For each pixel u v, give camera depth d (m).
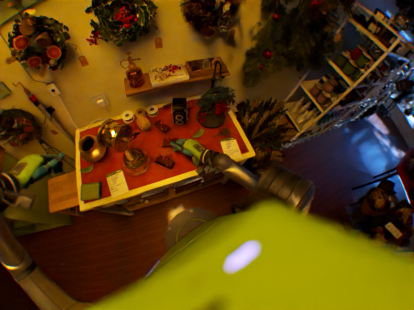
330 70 1.344
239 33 0.747
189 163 0.851
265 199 0.259
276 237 0.052
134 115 0.951
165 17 0.559
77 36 0.467
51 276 0.973
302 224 0.053
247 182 0.588
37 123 0.701
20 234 0.992
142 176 0.797
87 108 0.807
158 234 1.317
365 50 0.733
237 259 0.051
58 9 0.340
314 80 1.291
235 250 0.055
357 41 1.011
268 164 1.091
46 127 0.760
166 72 0.783
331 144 1.922
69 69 0.567
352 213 1.372
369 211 1.065
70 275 1.027
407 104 2.176
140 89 0.722
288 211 0.063
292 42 0.675
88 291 0.996
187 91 1.024
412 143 2.085
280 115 1.275
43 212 0.918
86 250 1.163
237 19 0.667
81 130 0.838
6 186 0.167
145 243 1.271
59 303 0.180
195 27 0.648
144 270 1.167
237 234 0.062
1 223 0.150
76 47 0.472
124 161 0.766
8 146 0.685
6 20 0.229
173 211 1.419
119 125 0.543
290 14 0.627
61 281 0.978
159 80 0.753
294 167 1.720
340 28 0.674
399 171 1.009
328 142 1.930
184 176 0.818
